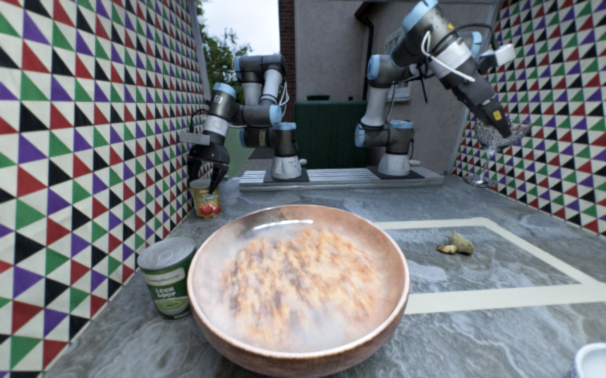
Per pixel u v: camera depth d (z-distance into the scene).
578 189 0.573
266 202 0.734
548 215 0.640
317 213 0.439
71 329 0.299
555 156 0.620
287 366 0.175
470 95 0.395
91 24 0.346
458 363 0.274
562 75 0.598
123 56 0.412
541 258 0.460
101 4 0.366
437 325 0.322
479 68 0.411
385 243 0.336
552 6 0.616
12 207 0.240
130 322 0.328
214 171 0.582
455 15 1.741
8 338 0.233
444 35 0.392
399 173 0.856
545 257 0.463
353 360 0.186
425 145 2.175
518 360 0.277
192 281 0.253
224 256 0.344
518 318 0.332
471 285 0.393
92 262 0.334
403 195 0.786
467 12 1.627
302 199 0.756
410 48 0.447
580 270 0.427
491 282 0.399
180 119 0.624
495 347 0.292
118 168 0.391
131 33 0.436
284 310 0.258
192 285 0.247
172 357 0.282
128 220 0.411
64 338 0.290
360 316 0.250
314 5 3.513
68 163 0.302
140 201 0.446
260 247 0.373
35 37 0.267
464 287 0.388
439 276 0.414
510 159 0.746
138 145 0.445
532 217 0.629
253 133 0.797
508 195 0.757
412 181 0.868
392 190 0.833
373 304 0.265
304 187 0.836
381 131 0.815
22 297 0.246
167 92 0.561
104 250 0.356
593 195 0.545
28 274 0.252
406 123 0.798
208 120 0.576
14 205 0.242
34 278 0.258
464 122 0.926
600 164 0.531
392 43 2.980
